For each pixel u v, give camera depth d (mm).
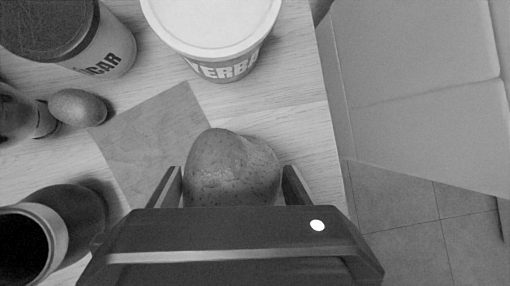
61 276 268
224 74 228
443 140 250
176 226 89
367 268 85
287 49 280
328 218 94
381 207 1090
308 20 281
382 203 1090
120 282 72
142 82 274
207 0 164
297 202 128
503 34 182
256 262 78
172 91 274
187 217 93
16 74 270
